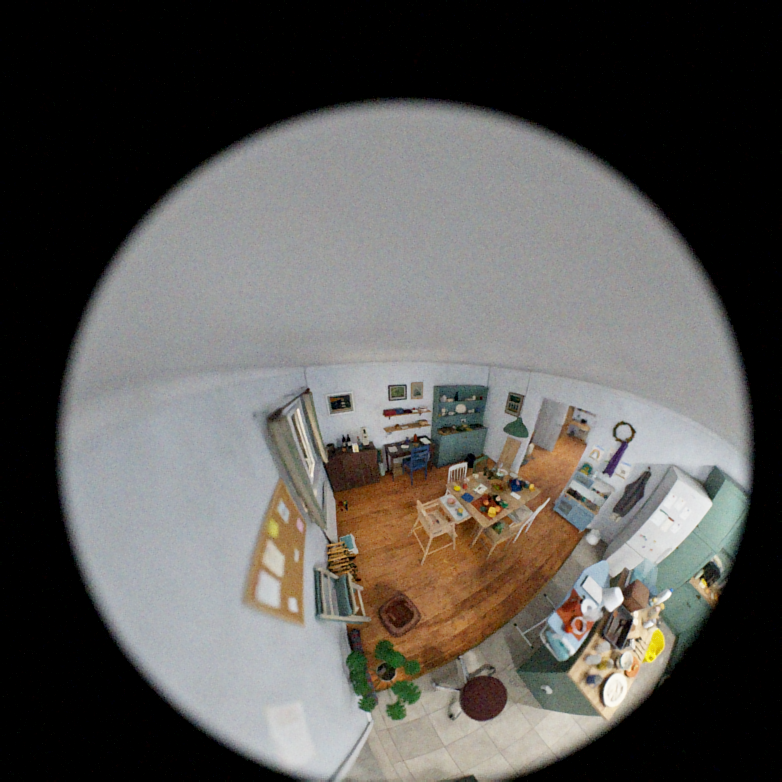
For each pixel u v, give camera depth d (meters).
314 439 2.612
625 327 0.092
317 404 2.740
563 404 4.003
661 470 0.916
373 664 0.950
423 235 0.066
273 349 0.419
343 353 0.927
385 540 2.364
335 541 2.029
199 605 0.187
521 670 0.679
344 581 1.293
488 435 4.389
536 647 0.877
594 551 1.659
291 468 1.111
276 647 0.369
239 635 0.253
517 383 3.197
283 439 1.043
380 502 3.090
